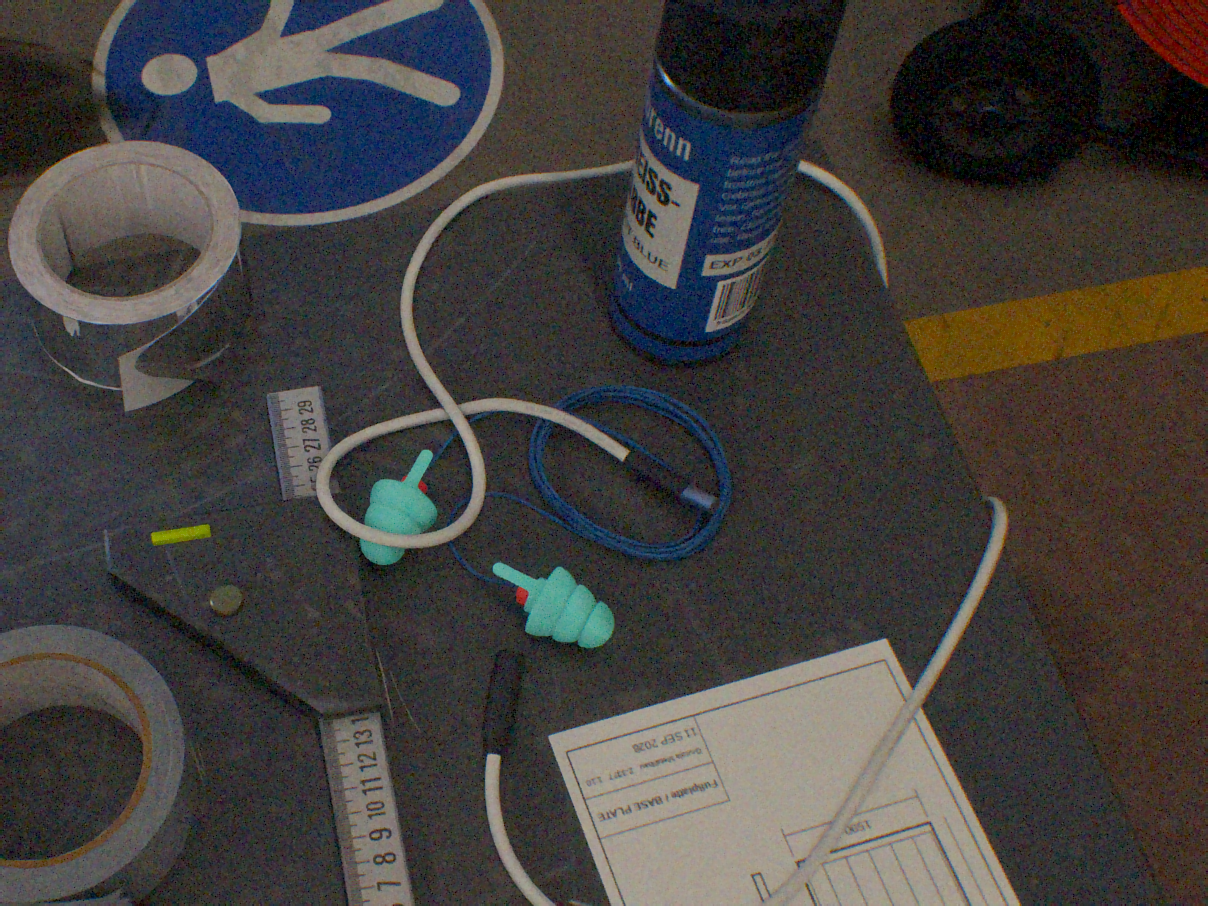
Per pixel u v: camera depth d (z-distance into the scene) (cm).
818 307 75.8
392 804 63.3
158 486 72.1
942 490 70.7
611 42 194.1
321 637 66.1
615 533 70.2
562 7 197.2
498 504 71.1
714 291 69.2
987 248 177.0
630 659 67.2
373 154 186.3
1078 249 176.5
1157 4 171.9
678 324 71.4
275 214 182.3
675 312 70.7
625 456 70.9
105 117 190.4
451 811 64.2
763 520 70.2
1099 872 62.1
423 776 64.9
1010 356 169.8
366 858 62.3
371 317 76.3
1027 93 188.0
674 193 64.8
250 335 76.0
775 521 70.2
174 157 75.0
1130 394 167.1
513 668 66.0
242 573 67.7
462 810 64.2
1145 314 171.9
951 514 70.1
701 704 66.0
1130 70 189.2
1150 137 177.1
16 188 185.6
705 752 65.0
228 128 189.0
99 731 66.3
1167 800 145.6
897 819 63.3
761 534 69.9
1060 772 64.2
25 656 63.1
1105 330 171.0
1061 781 64.0
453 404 72.2
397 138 187.4
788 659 67.0
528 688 66.7
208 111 190.4
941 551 69.2
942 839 62.9
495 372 74.5
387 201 182.8
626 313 73.2
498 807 63.4
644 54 192.9
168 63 194.5
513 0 198.1
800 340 74.9
